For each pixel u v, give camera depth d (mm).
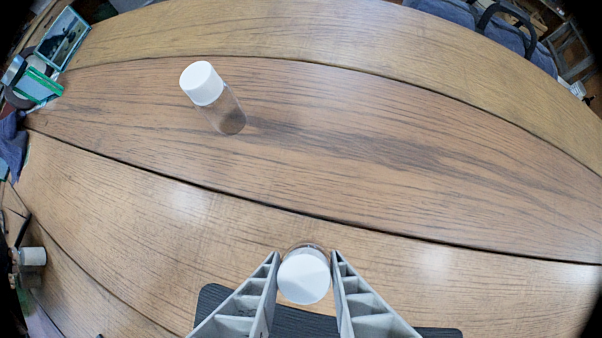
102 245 215
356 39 250
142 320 192
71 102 289
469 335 161
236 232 208
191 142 234
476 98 220
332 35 253
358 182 210
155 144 239
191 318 190
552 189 184
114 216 222
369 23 256
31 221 240
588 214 163
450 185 201
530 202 185
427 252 189
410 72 233
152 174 230
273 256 134
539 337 138
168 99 252
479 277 176
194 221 213
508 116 212
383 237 196
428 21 254
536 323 146
